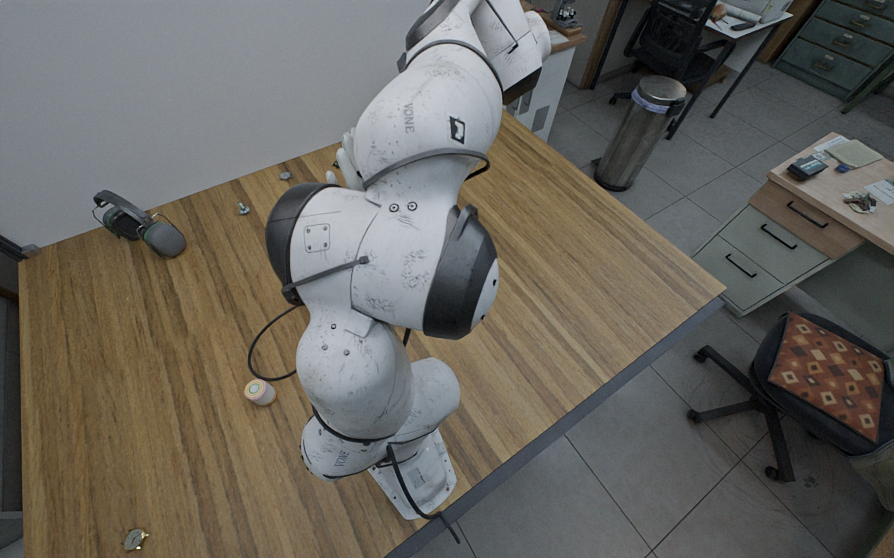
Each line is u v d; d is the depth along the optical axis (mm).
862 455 1151
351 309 301
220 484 783
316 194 304
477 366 941
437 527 752
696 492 1486
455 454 825
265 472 797
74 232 1139
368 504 769
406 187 281
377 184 287
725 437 1606
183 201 1240
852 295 1796
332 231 281
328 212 288
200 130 1128
